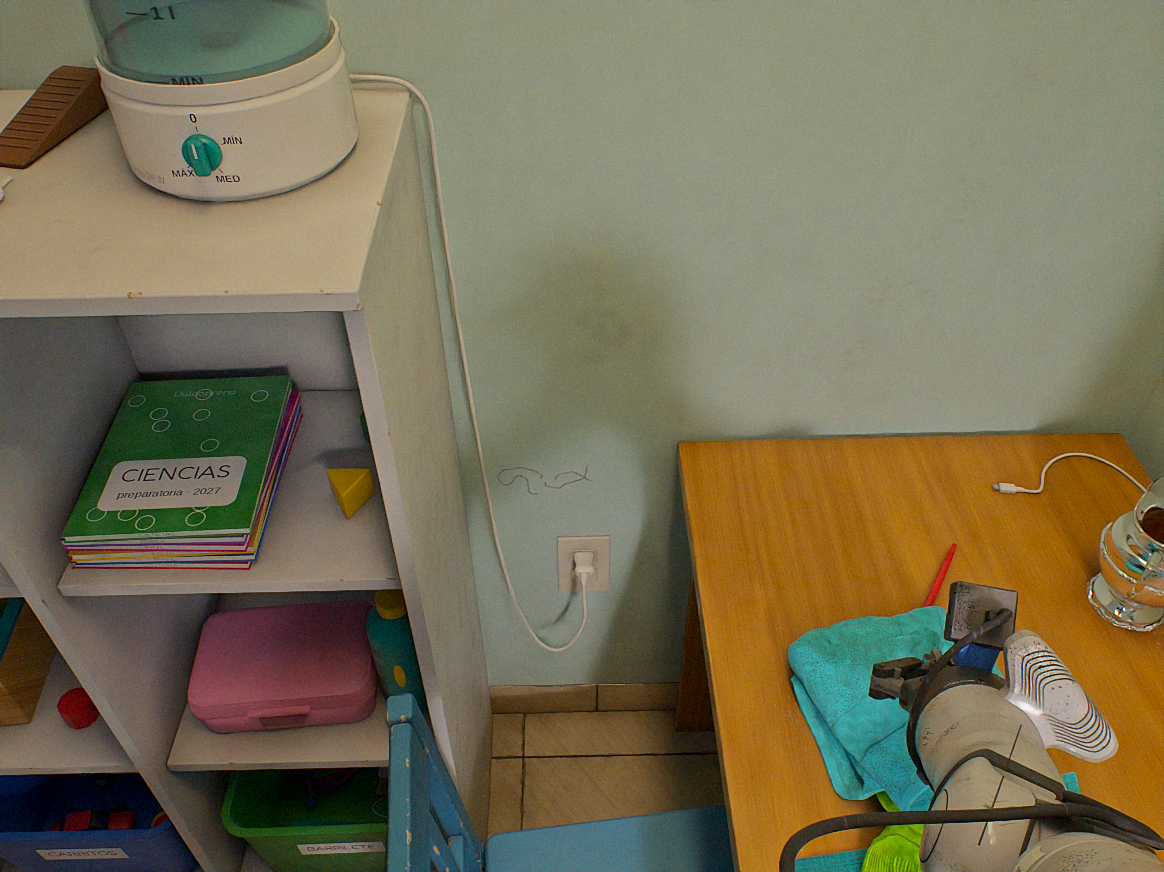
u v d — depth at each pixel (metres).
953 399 1.113
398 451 0.743
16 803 1.301
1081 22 0.821
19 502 0.806
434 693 0.948
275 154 0.659
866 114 0.874
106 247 0.634
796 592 0.963
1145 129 0.889
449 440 1.059
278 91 0.639
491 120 0.872
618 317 1.025
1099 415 1.134
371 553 0.882
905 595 0.959
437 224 0.944
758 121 0.877
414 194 0.848
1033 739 0.557
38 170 0.716
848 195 0.930
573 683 1.507
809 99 0.864
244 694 1.062
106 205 0.676
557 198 0.927
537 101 0.860
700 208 0.937
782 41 0.828
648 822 1.055
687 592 1.353
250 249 0.630
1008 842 0.441
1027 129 0.887
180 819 1.125
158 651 1.069
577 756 1.504
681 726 1.519
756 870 0.760
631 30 0.819
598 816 1.431
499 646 1.435
